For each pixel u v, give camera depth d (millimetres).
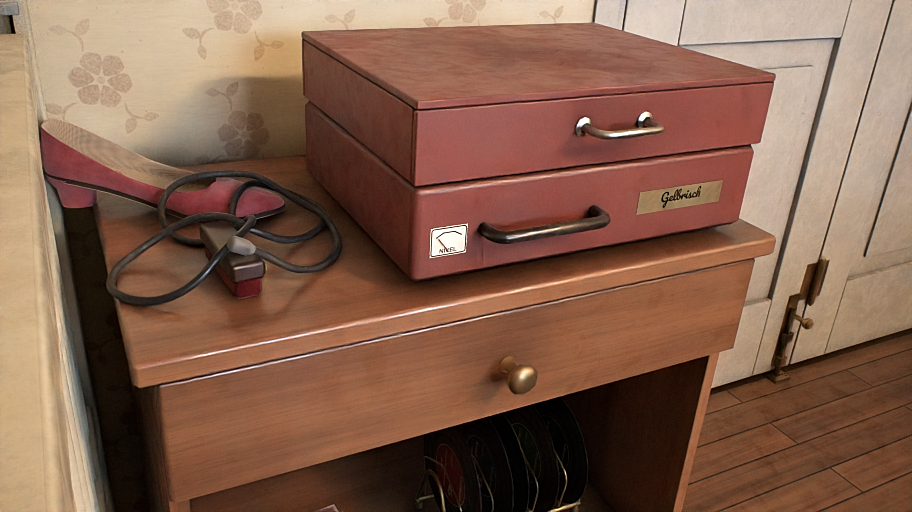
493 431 1039
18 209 373
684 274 820
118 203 837
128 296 643
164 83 929
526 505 1037
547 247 735
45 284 316
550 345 769
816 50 1438
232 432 640
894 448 1576
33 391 246
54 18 850
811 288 1715
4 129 482
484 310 699
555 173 708
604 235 763
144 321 623
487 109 643
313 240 778
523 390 728
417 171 637
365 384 683
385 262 742
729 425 1616
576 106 682
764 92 783
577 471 1090
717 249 816
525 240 679
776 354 1764
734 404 1684
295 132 1029
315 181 928
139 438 1074
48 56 863
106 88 903
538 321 748
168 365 579
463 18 1072
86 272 979
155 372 576
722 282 852
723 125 775
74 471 450
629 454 1104
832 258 1713
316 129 860
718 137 779
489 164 666
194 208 793
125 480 1128
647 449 1066
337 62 766
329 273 715
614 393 1115
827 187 1601
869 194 1677
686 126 752
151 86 924
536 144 680
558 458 1106
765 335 1717
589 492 1188
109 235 764
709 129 769
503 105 649
